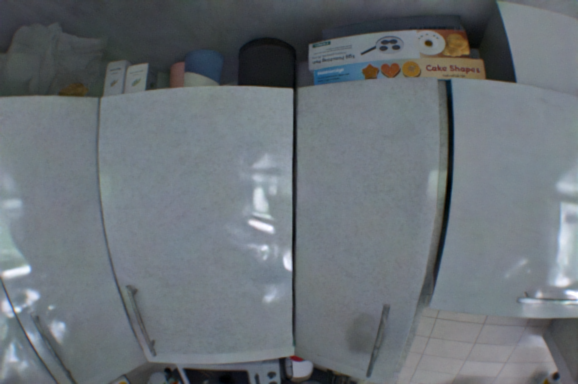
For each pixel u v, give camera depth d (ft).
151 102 1.287
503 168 0.946
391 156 1.294
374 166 1.357
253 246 1.669
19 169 0.672
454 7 1.075
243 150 1.535
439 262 1.337
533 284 0.866
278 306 1.813
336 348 1.689
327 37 1.527
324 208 1.574
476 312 1.090
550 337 1.196
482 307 1.067
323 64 1.498
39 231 0.832
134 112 1.261
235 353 1.797
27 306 0.658
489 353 1.777
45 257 0.862
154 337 1.547
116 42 1.426
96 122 1.166
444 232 1.329
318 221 1.612
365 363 1.563
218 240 1.589
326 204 1.562
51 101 0.803
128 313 1.452
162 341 1.573
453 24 1.022
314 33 1.878
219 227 1.576
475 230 1.078
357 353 1.591
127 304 1.441
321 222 1.601
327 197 1.551
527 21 0.705
